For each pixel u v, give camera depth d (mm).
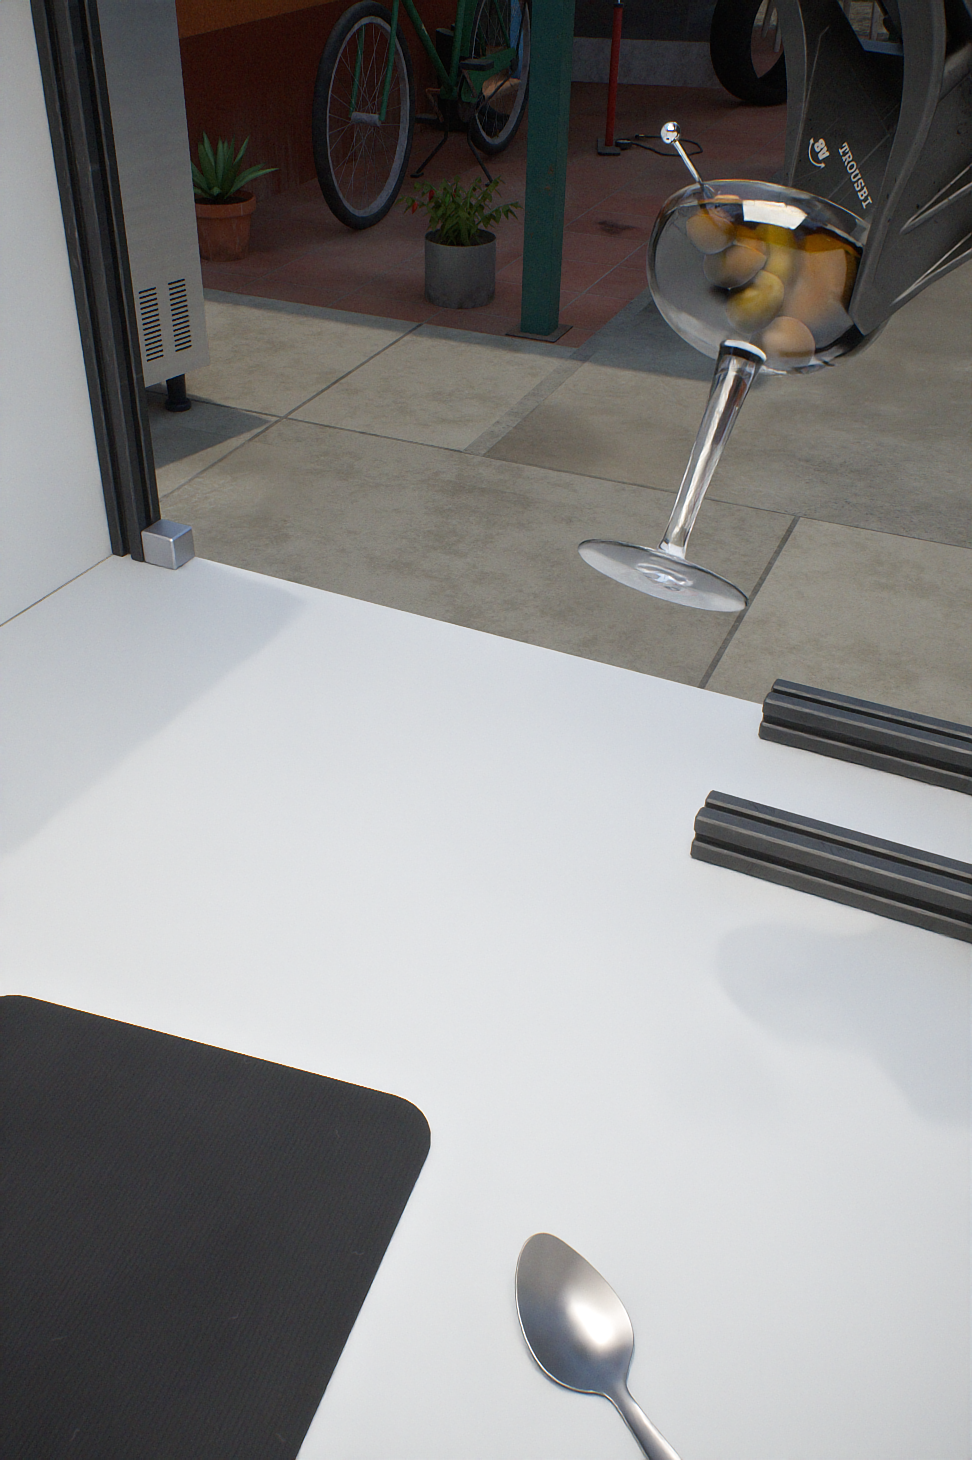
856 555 2700
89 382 1016
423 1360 544
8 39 875
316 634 1000
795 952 736
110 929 741
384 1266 577
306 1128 631
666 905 765
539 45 3351
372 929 745
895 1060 675
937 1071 670
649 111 6260
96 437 1040
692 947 738
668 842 810
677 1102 651
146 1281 567
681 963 727
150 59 2822
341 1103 643
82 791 841
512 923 750
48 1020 683
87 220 945
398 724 907
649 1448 515
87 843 801
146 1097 645
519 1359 545
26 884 770
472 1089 655
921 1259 585
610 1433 521
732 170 5346
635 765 873
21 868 781
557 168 3493
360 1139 627
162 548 1069
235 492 2889
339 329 3750
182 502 2844
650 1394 534
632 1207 603
